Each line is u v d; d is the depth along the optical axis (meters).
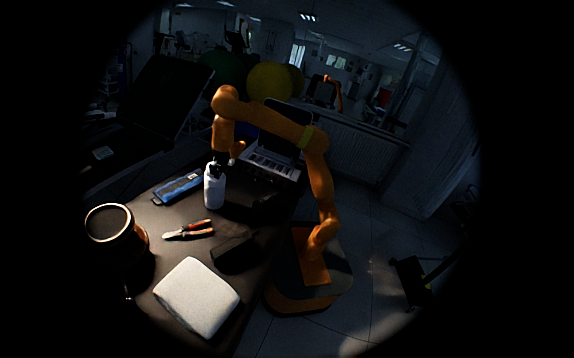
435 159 1.659
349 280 0.898
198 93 1.316
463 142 1.297
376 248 1.500
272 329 0.861
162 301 0.442
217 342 0.419
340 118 1.928
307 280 0.845
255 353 0.743
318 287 0.836
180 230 0.668
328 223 0.777
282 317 0.910
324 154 2.200
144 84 1.358
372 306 1.064
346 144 2.062
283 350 0.781
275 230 0.801
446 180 1.365
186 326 0.418
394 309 1.059
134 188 1.391
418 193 1.757
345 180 2.340
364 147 2.010
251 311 0.524
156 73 1.370
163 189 0.782
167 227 0.677
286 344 0.810
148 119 1.271
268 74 1.591
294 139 0.560
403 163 1.848
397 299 1.127
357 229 1.646
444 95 1.420
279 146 1.127
